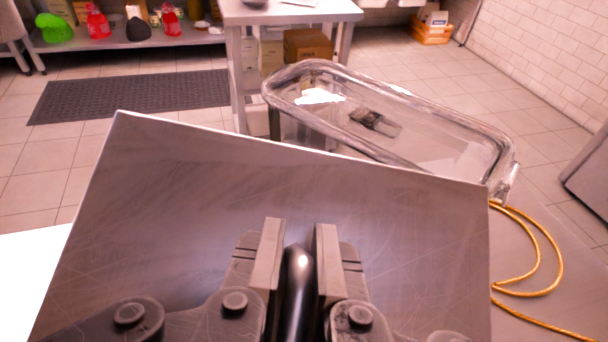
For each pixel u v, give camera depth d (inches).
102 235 4.17
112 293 3.99
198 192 4.50
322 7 57.67
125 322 2.23
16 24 20.93
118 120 4.65
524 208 21.62
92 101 92.76
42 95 93.64
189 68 110.84
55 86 97.02
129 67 108.69
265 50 62.63
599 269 18.58
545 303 16.89
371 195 4.83
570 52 100.80
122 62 110.83
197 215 4.40
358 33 143.20
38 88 96.28
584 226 71.44
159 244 4.23
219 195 4.53
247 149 4.78
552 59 106.28
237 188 4.59
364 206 4.76
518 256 18.86
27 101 91.29
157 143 4.63
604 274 18.37
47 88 96.27
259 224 4.48
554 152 90.08
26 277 16.10
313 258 3.81
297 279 3.21
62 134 82.19
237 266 3.36
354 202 4.76
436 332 2.56
